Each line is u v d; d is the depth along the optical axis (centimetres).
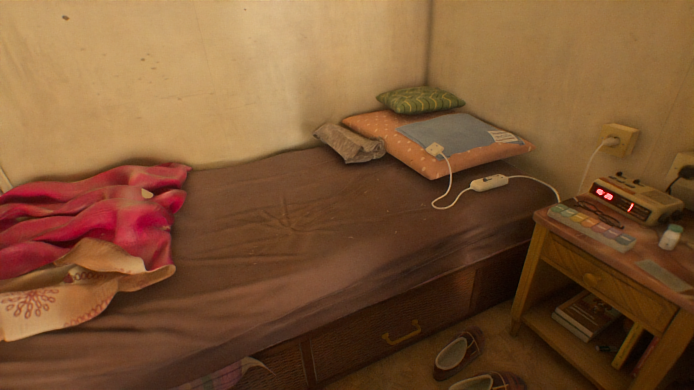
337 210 111.0
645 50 92.2
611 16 97.4
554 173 126.1
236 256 93.4
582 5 103.5
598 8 99.8
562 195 125.4
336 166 136.7
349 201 116.0
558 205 90.3
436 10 160.9
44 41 111.8
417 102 140.7
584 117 111.2
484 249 106.9
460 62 155.2
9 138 119.2
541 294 110.7
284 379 94.4
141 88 128.9
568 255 86.8
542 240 93.2
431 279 101.7
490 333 117.4
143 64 125.8
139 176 110.9
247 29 134.9
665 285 68.2
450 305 114.1
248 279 84.5
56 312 71.4
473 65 148.6
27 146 122.3
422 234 97.8
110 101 126.6
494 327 119.3
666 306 69.6
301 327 87.3
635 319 76.1
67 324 70.8
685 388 98.4
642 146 98.4
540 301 112.8
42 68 114.6
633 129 98.6
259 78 145.1
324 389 103.5
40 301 71.8
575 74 110.4
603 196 92.5
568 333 101.9
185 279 85.8
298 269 87.2
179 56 129.4
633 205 85.4
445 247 98.9
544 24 115.6
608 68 101.4
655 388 76.4
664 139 93.3
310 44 147.6
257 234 101.6
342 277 88.7
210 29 129.7
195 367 78.3
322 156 147.6
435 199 107.9
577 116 113.2
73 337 70.2
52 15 109.9
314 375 99.0
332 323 92.1
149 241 90.0
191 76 134.1
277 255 91.9
